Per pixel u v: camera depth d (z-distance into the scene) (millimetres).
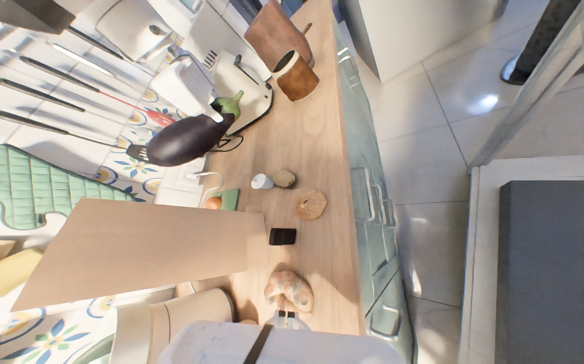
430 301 715
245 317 313
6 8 128
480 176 646
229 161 607
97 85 494
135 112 552
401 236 858
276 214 354
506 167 610
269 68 446
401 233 863
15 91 382
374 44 996
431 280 735
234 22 443
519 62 739
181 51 313
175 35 724
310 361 124
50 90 423
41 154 392
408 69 1155
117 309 245
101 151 472
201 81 309
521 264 466
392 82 1202
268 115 532
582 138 610
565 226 442
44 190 347
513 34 845
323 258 254
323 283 242
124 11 198
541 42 631
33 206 334
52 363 349
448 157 845
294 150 388
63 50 414
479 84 865
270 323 173
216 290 357
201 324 155
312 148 352
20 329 330
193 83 281
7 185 317
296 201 320
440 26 932
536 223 473
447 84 963
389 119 1120
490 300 535
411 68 1143
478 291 556
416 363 531
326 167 310
